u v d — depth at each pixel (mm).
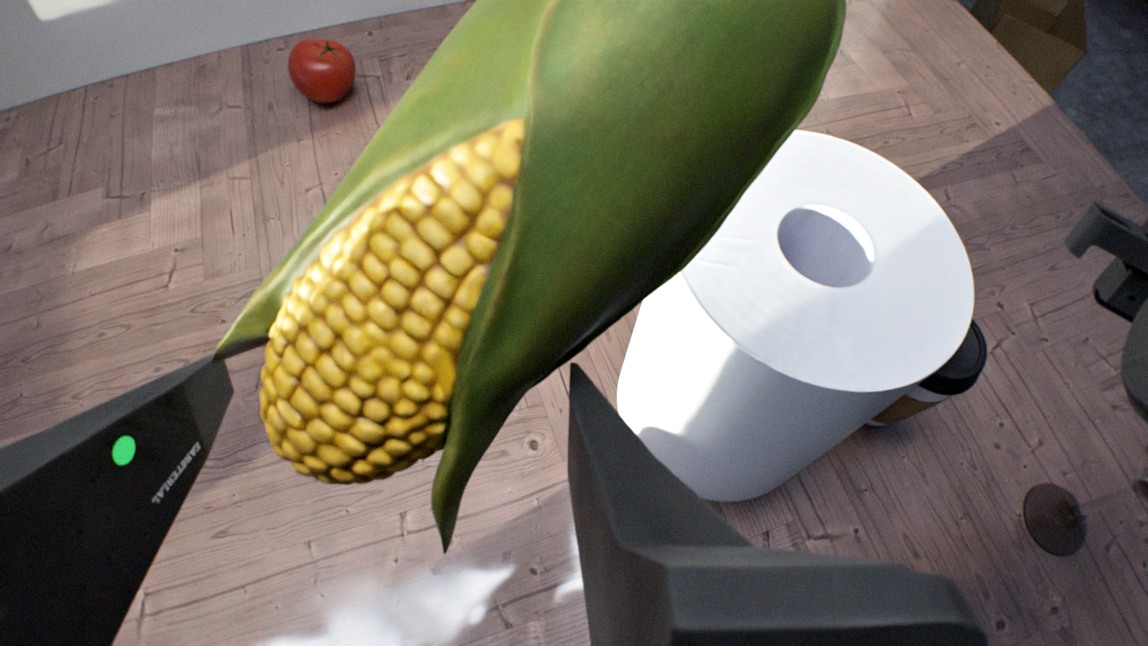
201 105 586
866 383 258
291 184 544
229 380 127
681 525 76
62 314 468
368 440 99
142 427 101
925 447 463
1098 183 624
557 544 414
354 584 392
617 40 84
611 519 77
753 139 102
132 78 602
